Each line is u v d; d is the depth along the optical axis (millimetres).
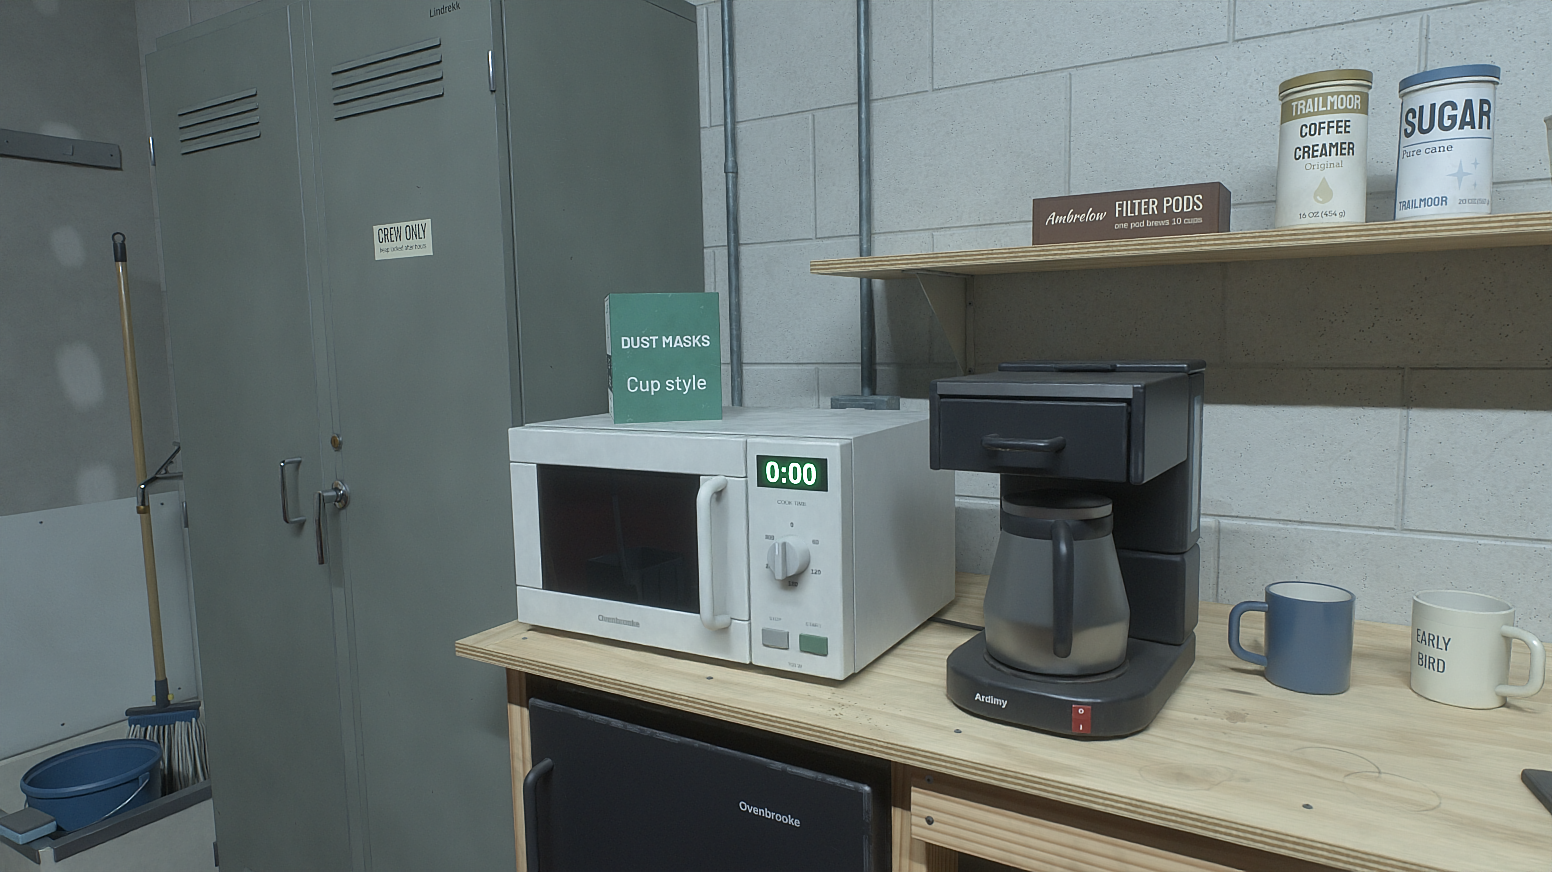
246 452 1663
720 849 1039
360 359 1464
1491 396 1095
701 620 1008
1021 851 842
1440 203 948
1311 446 1197
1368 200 1139
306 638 1624
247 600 1712
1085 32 1288
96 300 2518
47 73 2405
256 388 1625
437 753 1465
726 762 1022
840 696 976
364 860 1601
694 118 1619
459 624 1405
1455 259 1100
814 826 970
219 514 1732
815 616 985
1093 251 1087
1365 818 715
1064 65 1307
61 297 2450
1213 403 1252
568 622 1162
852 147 1489
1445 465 1125
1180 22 1226
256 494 1660
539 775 1147
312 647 1617
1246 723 888
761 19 1551
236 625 1741
